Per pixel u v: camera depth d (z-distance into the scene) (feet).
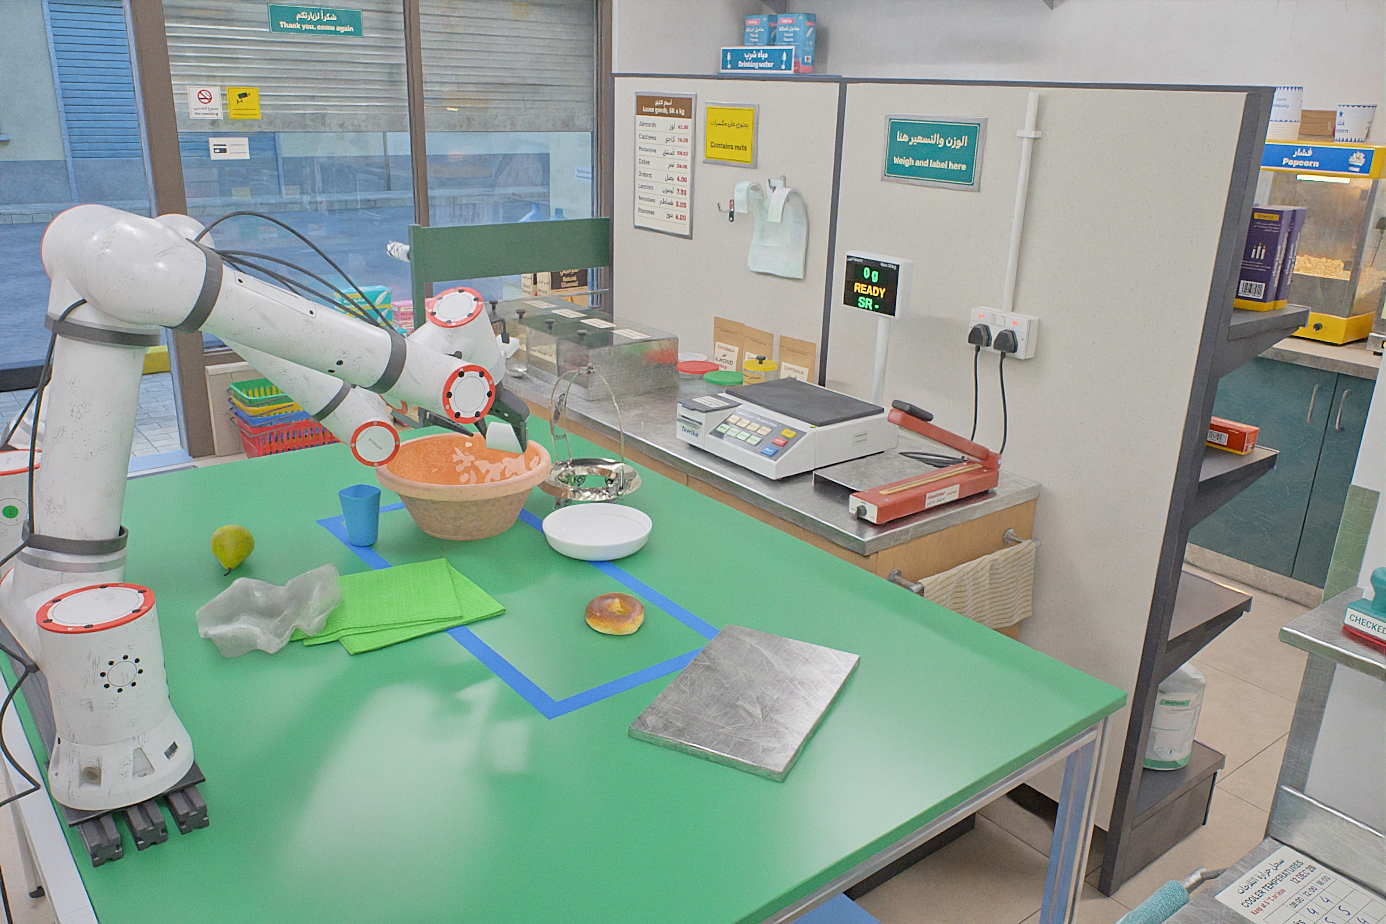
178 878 3.758
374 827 4.043
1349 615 3.513
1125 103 6.716
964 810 4.500
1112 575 7.391
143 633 3.888
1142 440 7.035
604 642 5.429
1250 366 12.428
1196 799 8.458
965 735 4.739
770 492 7.274
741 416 7.943
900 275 7.662
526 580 6.074
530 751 4.530
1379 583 3.418
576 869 3.861
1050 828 8.643
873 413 7.908
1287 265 7.087
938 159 7.880
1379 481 3.755
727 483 7.526
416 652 5.279
